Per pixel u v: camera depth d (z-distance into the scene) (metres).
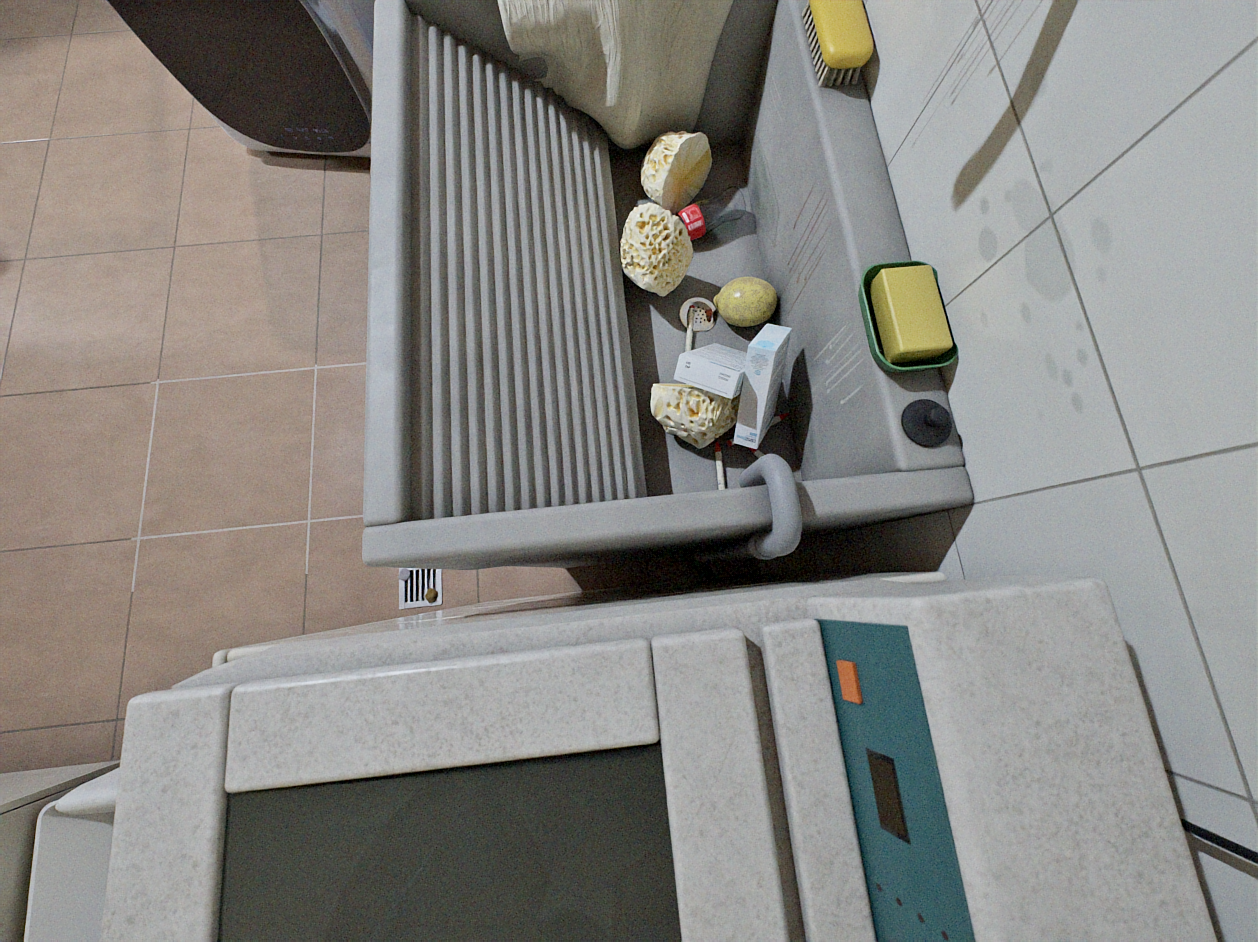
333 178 1.544
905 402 0.491
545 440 0.591
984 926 0.250
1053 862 0.253
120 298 1.441
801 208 0.644
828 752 0.337
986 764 0.264
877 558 0.673
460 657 0.366
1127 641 0.341
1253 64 0.248
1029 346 0.397
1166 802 0.260
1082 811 0.259
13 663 1.211
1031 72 0.371
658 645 0.348
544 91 0.735
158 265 1.467
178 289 1.450
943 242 0.484
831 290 0.583
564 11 0.626
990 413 0.446
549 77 0.725
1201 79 0.269
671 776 0.329
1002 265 0.416
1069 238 0.354
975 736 0.267
